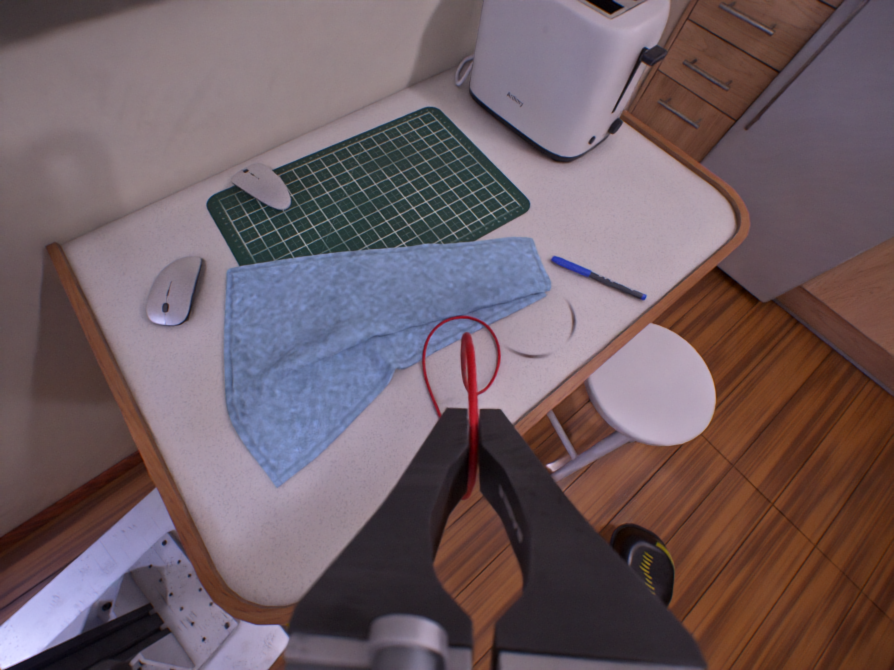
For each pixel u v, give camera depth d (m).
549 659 0.071
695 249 0.547
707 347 1.306
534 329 0.483
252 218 0.534
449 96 0.665
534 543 0.091
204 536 0.373
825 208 1.052
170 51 0.425
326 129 0.618
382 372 0.440
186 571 0.574
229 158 0.565
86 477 0.972
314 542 0.375
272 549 0.371
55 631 0.546
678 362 0.791
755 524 1.079
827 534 1.076
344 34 0.533
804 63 0.926
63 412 0.746
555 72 0.506
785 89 0.952
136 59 0.412
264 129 0.565
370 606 0.080
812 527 1.082
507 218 0.554
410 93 0.664
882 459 1.171
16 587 0.947
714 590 1.008
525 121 0.591
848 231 1.040
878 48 0.823
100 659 0.436
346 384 0.438
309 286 0.488
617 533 0.977
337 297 0.483
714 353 1.298
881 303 1.100
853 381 1.276
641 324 0.483
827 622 0.988
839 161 0.975
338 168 0.580
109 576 0.576
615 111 0.561
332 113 0.617
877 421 1.221
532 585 0.082
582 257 0.533
